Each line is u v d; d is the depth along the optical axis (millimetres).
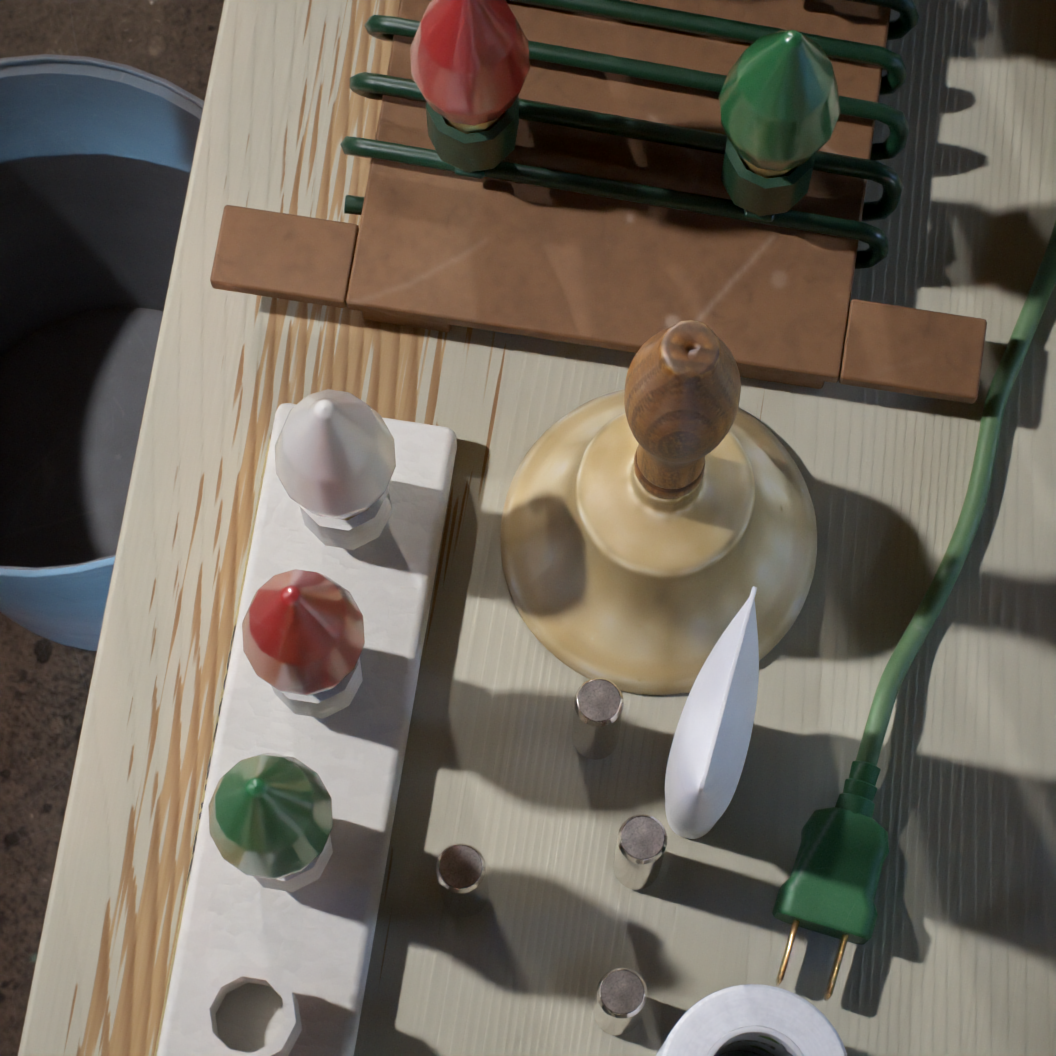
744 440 800
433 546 798
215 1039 737
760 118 731
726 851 790
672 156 815
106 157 1532
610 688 749
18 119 1490
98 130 1504
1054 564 808
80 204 1585
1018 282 827
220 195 833
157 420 818
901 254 829
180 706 799
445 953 784
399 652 790
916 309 805
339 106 839
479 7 716
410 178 813
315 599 703
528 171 805
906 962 784
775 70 717
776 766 796
